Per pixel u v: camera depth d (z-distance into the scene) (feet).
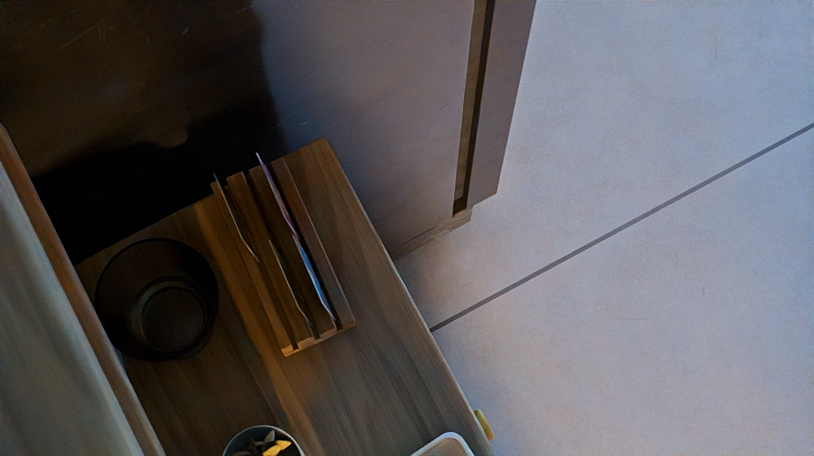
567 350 6.932
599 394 6.887
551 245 7.042
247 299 3.986
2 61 3.140
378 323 3.971
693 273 7.012
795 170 7.123
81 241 4.436
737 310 6.973
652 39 7.269
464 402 3.925
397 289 3.992
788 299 6.985
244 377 3.940
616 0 7.314
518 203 7.088
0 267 1.142
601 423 6.857
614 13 7.299
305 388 3.933
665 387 6.894
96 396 1.121
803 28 7.281
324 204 4.044
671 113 7.186
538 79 7.224
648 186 7.106
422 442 3.902
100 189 4.122
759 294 6.990
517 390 6.891
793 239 7.048
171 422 3.914
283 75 4.039
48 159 3.744
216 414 3.918
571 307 6.977
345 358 3.951
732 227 7.061
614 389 6.892
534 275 7.009
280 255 3.986
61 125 3.594
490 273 7.013
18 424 1.115
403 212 6.139
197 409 3.921
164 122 3.912
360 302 3.984
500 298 6.986
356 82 4.391
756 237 7.050
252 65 3.863
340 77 4.282
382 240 6.406
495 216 7.074
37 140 3.603
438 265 7.021
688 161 7.133
